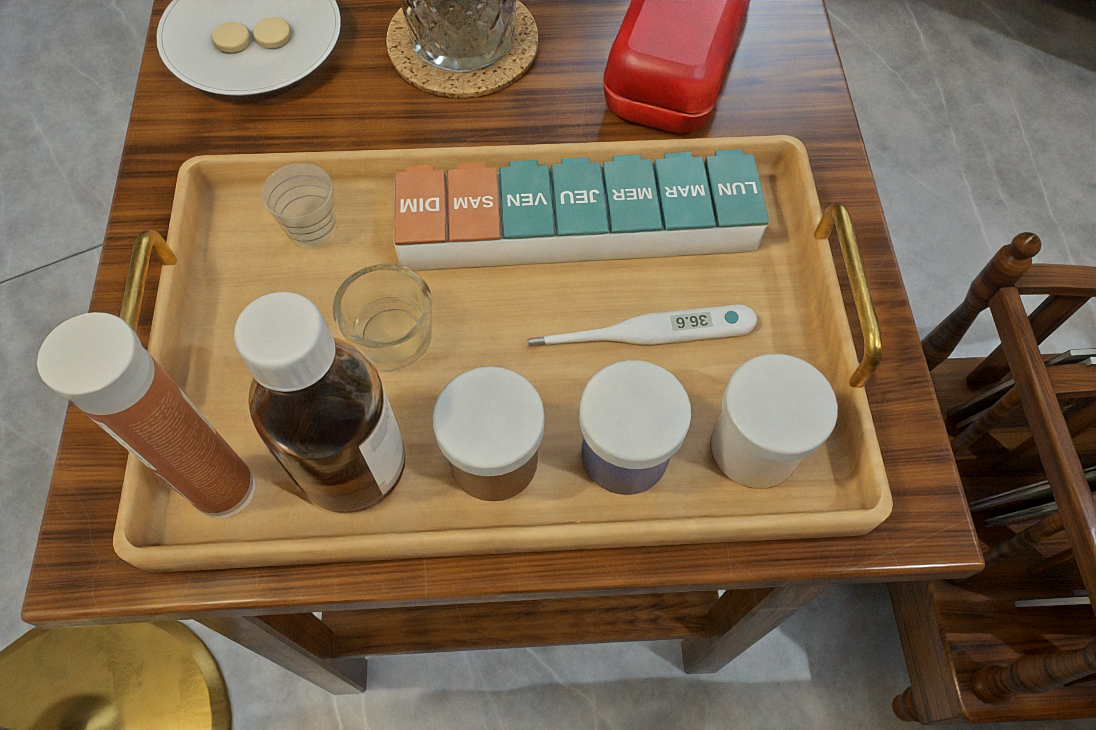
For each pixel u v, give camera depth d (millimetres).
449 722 892
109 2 1364
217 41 549
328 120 539
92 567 411
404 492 424
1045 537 640
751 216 466
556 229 466
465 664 918
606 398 384
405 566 412
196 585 408
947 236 1176
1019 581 773
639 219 465
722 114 544
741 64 564
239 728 888
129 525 394
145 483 410
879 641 933
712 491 426
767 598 586
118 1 1365
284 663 703
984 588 770
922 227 1183
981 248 1168
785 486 427
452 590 408
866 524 398
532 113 543
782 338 466
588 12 585
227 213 500
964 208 1198
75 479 431
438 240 458
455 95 545
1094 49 1337
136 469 405
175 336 454
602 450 375
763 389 387
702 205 469
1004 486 814
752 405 383
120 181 516
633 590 417
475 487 405
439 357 458
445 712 896
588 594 420
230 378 452
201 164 489
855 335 473
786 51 570
